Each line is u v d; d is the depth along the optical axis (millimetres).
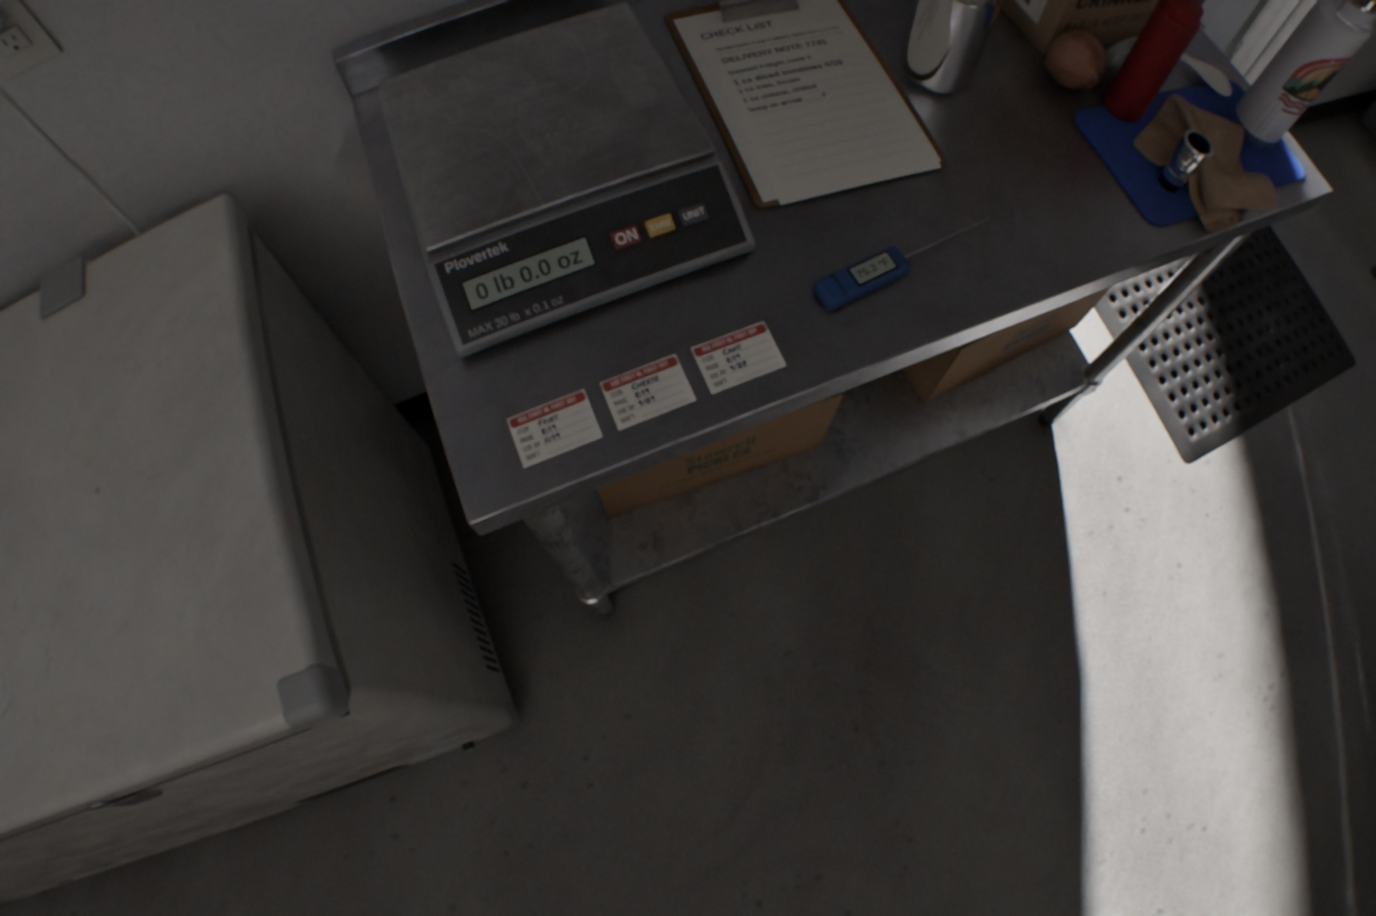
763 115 805
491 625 1519
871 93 821
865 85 825
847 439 1398
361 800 1400
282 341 854
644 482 1233
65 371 729
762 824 1403
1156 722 1459
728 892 1361
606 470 679
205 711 619
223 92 759
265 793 1007
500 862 1371
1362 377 1742
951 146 804
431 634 1057
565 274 700
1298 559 1574
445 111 734
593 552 1326
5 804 578
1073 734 1455
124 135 734
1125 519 1604
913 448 1394
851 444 1395
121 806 697
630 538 1335
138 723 612
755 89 818
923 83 815
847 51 843
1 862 750
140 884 1313
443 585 1250
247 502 684
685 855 1383
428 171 708
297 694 627
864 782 1429
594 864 1375
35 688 617
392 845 1374
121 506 680
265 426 719
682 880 1368
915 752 1448
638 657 1504
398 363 1436
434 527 1353
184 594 654
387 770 1302
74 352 737
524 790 1417
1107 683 1488
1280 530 1597
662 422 693
